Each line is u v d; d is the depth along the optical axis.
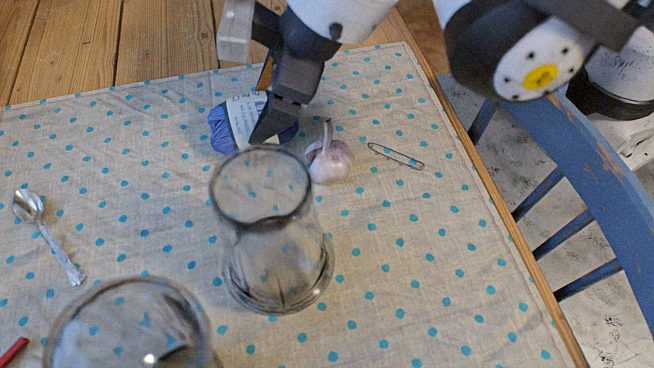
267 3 0.684
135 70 0.590
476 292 0.411
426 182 0.485
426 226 0.452
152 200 0.466
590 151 0.404
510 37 0.242
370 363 0.374
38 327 0.385
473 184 0.484
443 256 0.433
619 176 0.378
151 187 0.476
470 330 0.390
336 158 0.455
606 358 0.473
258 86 0.487
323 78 0.582
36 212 0.453
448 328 0.391
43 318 0.390
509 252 0.436
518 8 0.234
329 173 0.455
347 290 0.412
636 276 0.369
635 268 0.370
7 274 0.414
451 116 0.546
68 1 0.689
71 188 0.474
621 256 0.387
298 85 0.366
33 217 0.448
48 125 0.528
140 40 0.628
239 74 0.584
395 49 0.619
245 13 0.347
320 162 0.451
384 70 0.592
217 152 0.505
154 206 0.462
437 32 1.867
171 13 0.667
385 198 0.472
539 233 0.566
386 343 0.383
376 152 0.507
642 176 0.622
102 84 0.573
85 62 0.599
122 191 0.472
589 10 0.225
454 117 0.545
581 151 0.416
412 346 0.382
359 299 0.407
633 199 0.365
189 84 0.572
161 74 0.585
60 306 0.397
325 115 0.542
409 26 1.888
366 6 0.304
